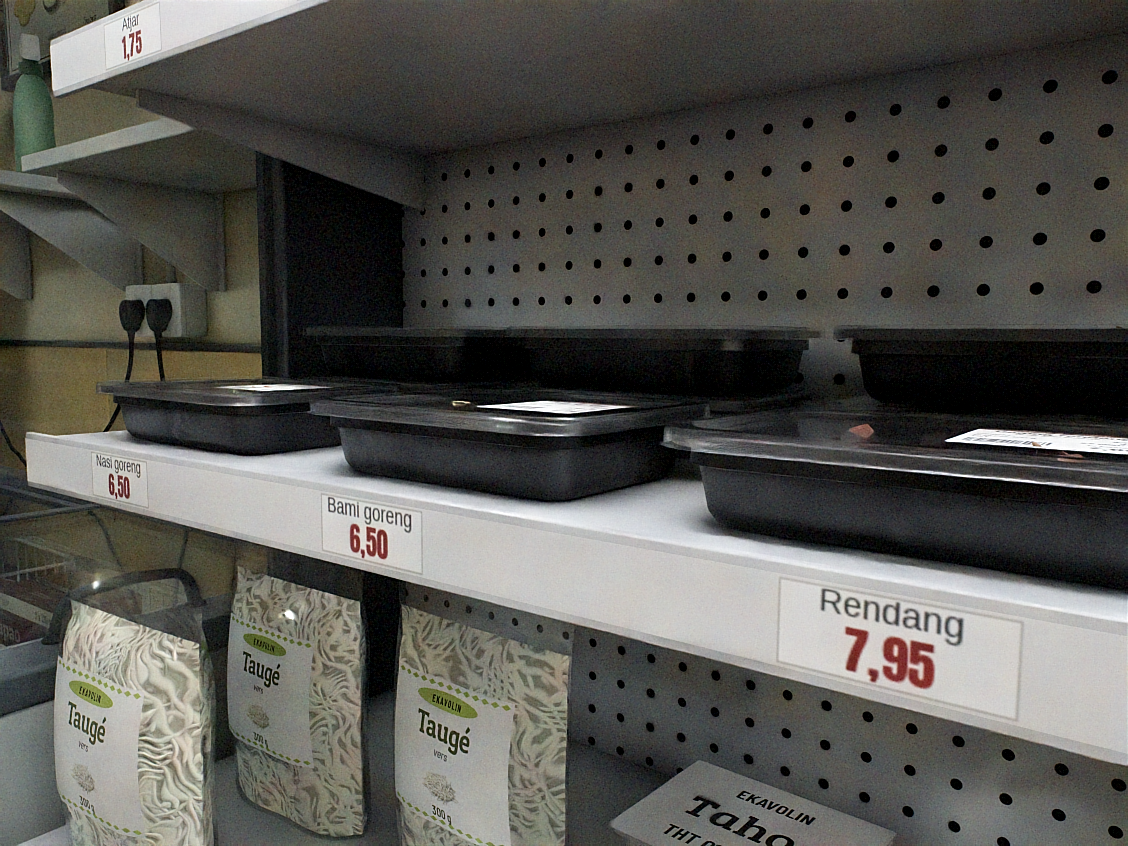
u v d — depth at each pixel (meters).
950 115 0.562
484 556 0.352
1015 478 0.262
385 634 0.896
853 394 0.613
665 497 0.403
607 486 0.407
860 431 0.347
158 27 0.523
